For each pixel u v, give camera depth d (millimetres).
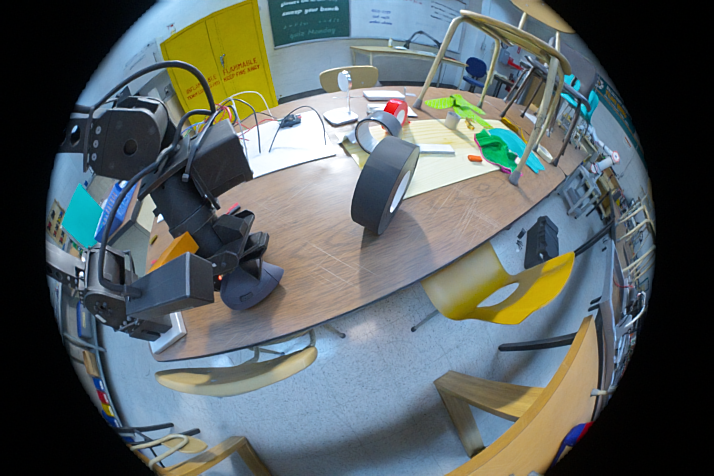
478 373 725
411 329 877
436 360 796
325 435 607
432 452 498
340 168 382
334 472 458
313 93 2227
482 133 432
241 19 694
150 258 286
